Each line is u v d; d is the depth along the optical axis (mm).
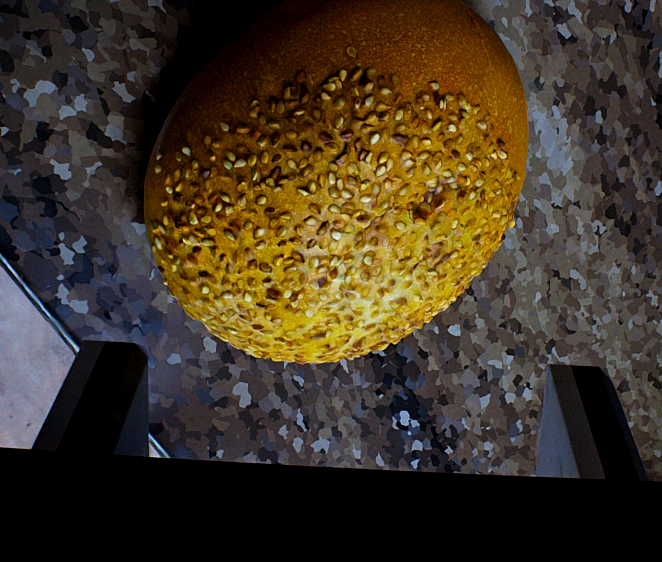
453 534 160
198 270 297
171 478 166
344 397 365
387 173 289
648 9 342
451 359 373
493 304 369
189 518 160
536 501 166
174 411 346
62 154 301
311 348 309
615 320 389
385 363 365
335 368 359
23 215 304
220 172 287
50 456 169
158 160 295
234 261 293
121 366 223
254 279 294
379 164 288
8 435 1487
